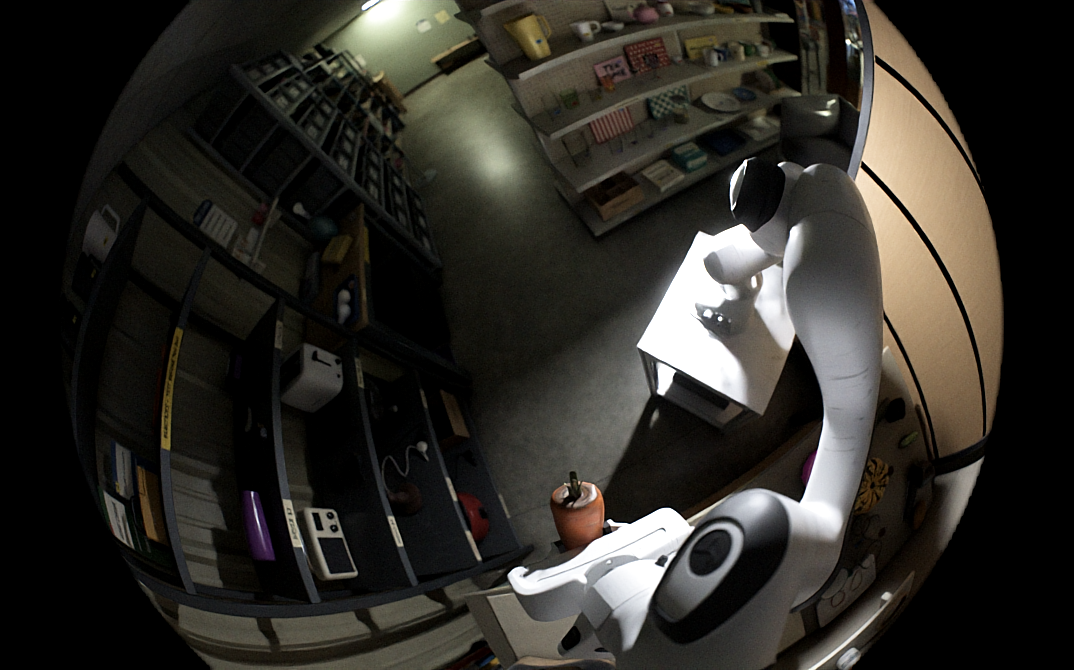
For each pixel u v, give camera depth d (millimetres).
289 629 411
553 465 1572
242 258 1018
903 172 248
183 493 407
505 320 2027
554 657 494
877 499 295
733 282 607
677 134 1483
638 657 110
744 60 1117
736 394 791
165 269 623
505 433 1738
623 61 1239
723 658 70
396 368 2097
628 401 1565
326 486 929
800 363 1253
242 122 944
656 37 1138
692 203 1853
